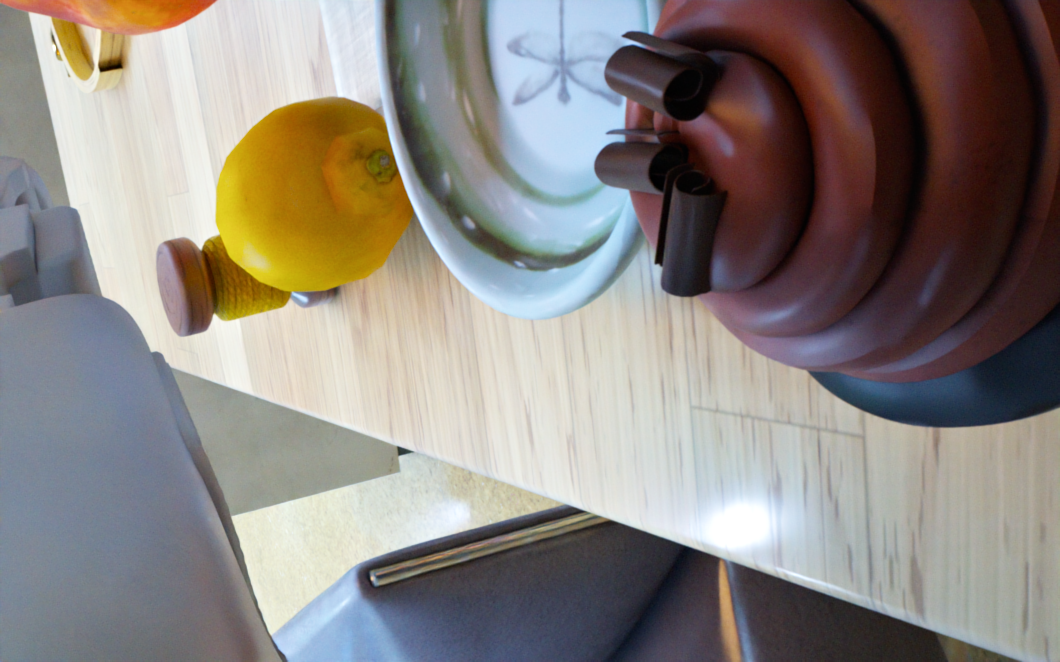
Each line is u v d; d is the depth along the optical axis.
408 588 0.845
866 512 0.182
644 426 0.232
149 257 0.610
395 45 0.247
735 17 0.106
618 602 0.913
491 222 0.241
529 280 0.224
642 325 0.224
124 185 0.624
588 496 0.258
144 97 0.538
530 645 0.915
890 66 0.097
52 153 2.053
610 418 0.242
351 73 0.319
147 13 0.285
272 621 3.988
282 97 0.373
